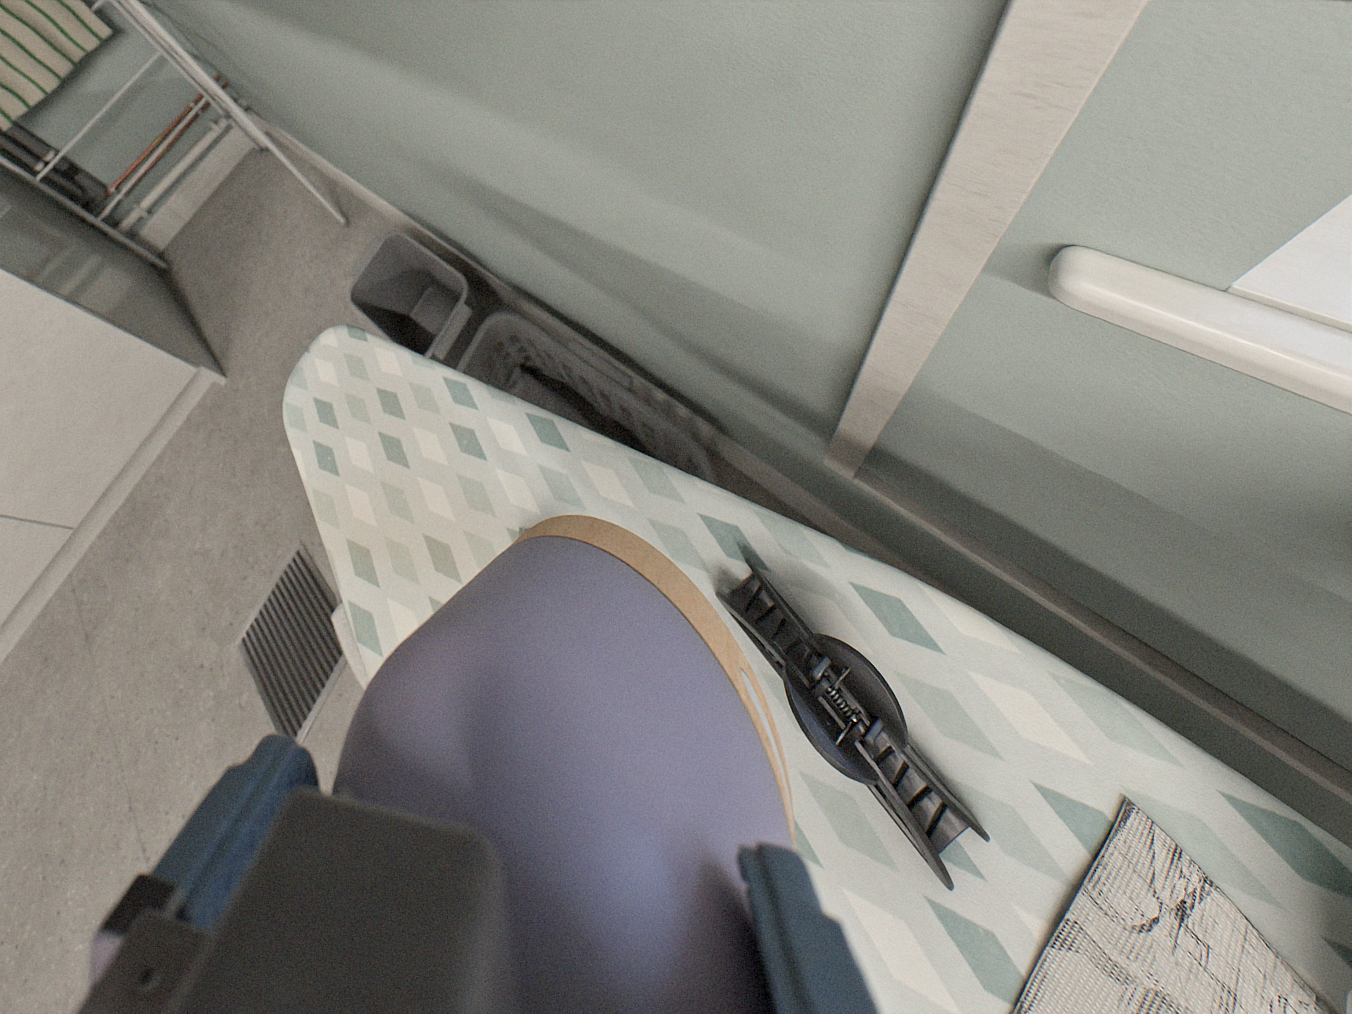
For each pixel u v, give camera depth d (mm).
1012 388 346
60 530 1217
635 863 96
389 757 115
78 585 1293
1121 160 209
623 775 105
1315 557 285
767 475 871
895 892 249
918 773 244
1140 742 248
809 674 293
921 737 271
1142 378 275
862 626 300
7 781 1101
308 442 487
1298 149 173
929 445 472
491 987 60
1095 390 302
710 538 346
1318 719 386
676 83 347
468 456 429
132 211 1794
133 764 1036
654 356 844
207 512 1279
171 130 1864
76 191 1647
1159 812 237
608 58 375
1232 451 271
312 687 998
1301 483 259
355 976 58
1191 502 315
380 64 700
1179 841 231
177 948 82
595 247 665
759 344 553
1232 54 167
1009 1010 224
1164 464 308
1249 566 322
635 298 704
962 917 240
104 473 1262
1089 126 208
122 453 1283
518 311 1282
